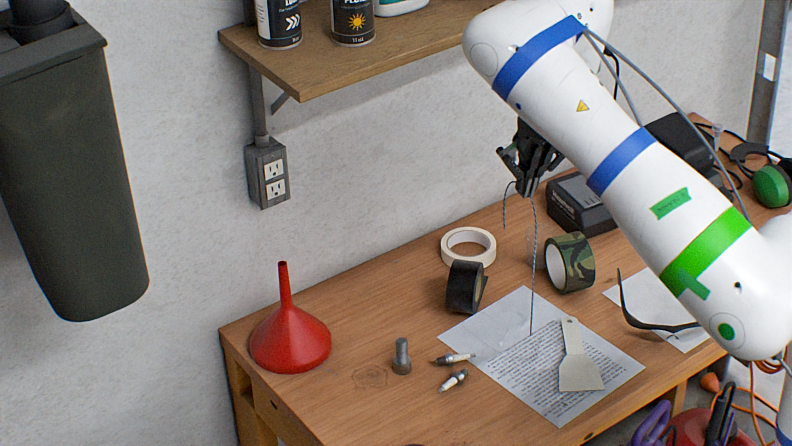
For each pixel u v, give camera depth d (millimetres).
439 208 2353
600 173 1420
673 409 3095
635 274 2240
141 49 1799
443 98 2219
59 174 1501
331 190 2164
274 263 2166
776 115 4303
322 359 2074
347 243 2250
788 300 1347
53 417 2029
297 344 2050
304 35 1838
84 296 1602
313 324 2081
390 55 1779
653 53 2519
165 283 2040
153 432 2186
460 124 2277
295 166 2088
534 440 1914
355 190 2199
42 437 2035
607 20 1551
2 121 1437
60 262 1564
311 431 1948
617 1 2375
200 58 1869
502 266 2274
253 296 2174
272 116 2004
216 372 2209
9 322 1884
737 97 2785
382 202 2253
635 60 2494
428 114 2216
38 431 2023
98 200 1547
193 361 2162
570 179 2371
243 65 1924
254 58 1786
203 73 1886
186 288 2072
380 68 1768
